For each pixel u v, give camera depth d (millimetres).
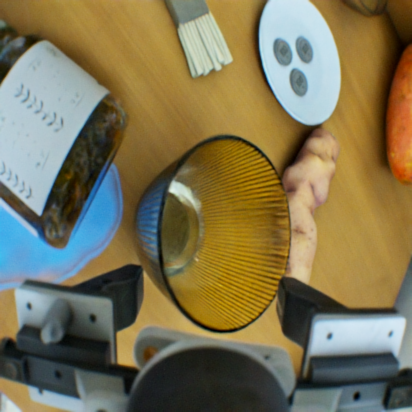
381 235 420
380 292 420
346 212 385
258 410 85
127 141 270
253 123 325
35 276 236
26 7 230
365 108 409
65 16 245
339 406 128
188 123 294
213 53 292
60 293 136
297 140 350
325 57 365
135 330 270
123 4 268
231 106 314
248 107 323
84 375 126
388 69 442
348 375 128
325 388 127
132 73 272
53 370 129
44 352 130
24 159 162
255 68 327
